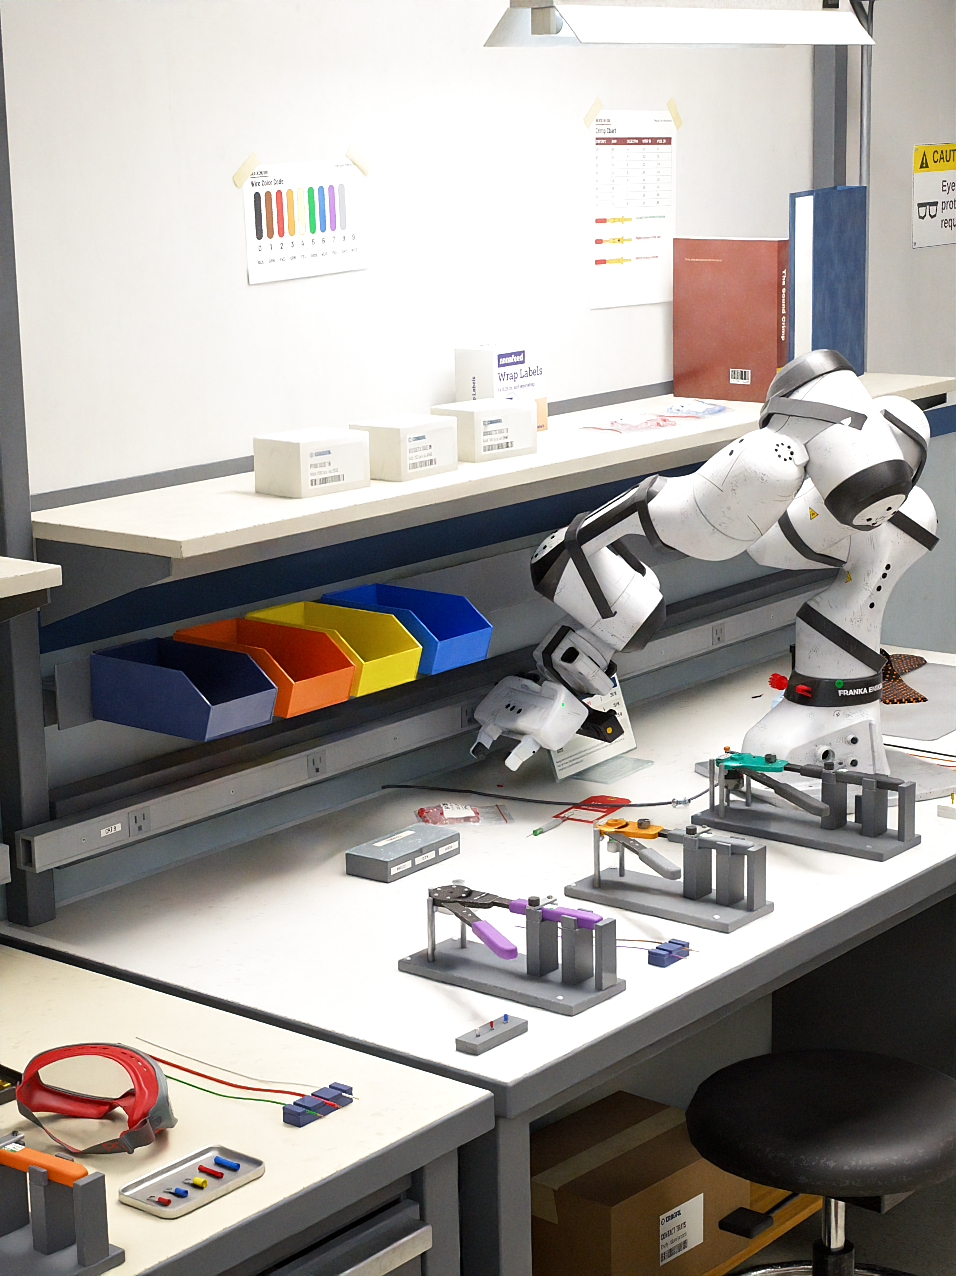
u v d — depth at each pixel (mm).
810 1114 2961
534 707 3131
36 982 2585
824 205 3631
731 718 3611
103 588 2634
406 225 3183
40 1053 2224
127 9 2767
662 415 3413
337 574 3161
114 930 2742
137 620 2895
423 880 2894
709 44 3172
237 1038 2419
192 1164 2127
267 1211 2048
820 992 3687
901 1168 2837
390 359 3191
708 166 3705
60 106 2708
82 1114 2234
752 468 2833
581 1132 3534
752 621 3786
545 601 3518
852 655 3177
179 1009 2499
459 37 3219
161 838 2970
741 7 3045
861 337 3857
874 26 4030
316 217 3047
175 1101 2269
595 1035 2407
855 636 3175
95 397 2800
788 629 4051
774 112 3828
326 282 3078
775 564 3169
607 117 3491
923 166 4209
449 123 3225
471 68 3246
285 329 3030
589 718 3187
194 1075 2328
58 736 2820
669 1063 3928
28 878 2744
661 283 3643
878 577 3161
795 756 3168
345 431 2860
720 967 2586
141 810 2808
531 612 3495
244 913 2791
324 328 3085
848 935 2769
